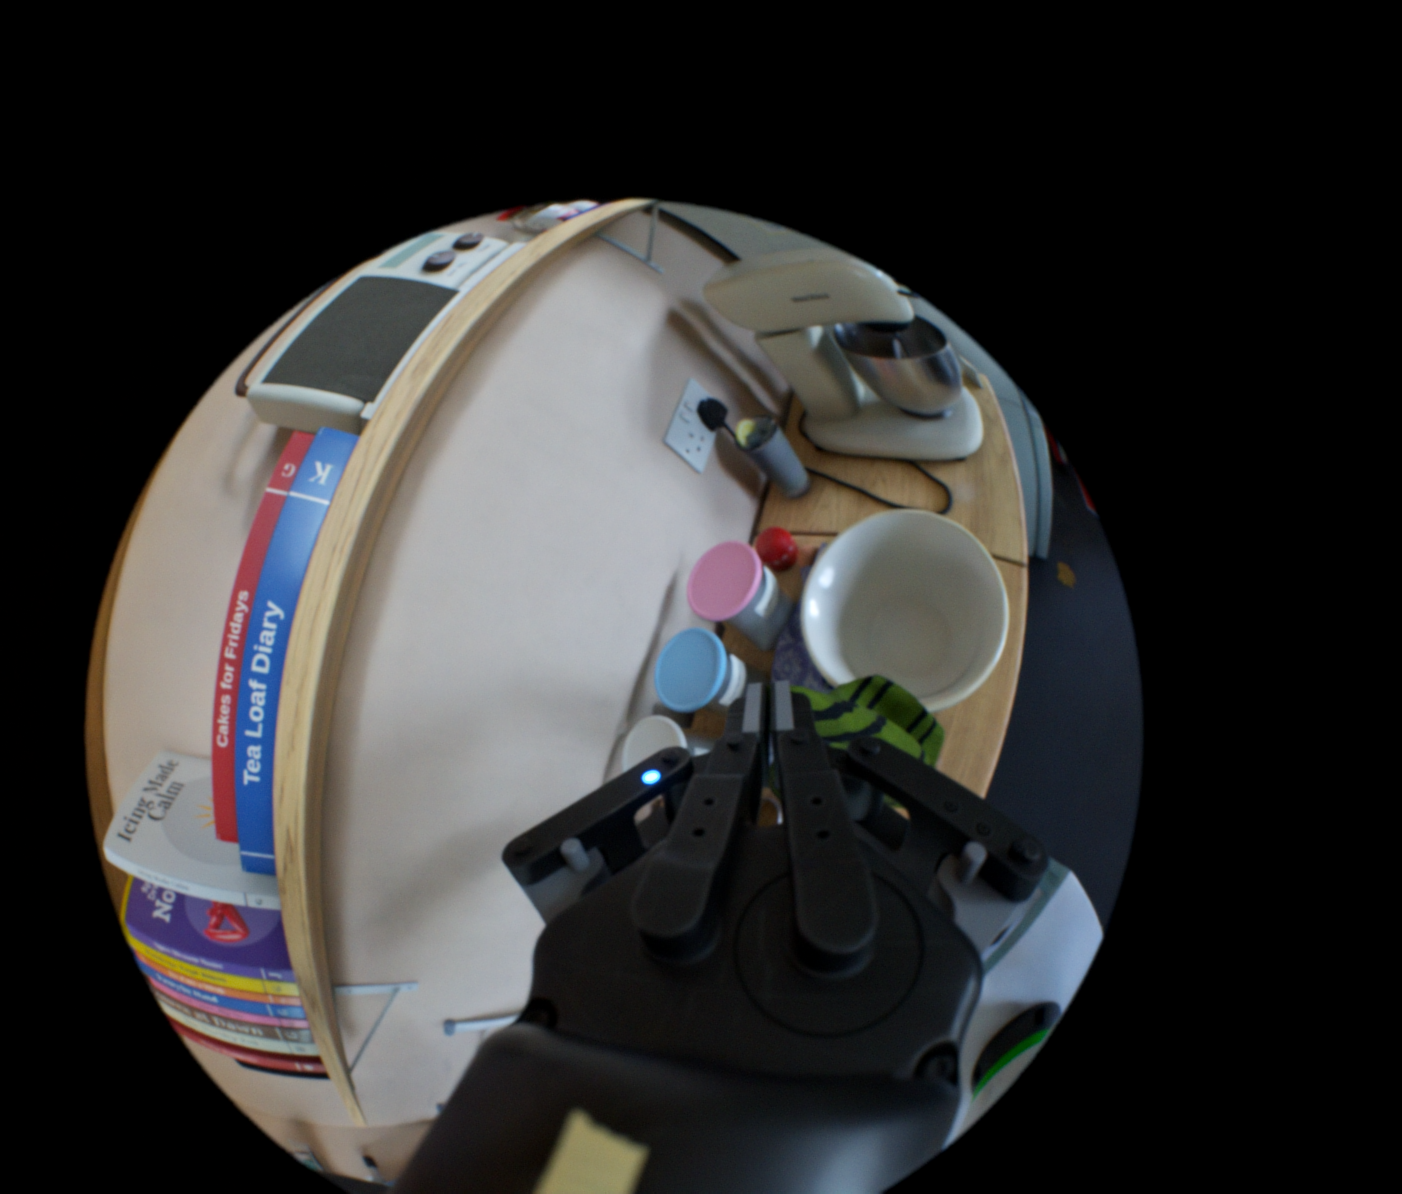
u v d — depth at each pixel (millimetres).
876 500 416
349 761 353
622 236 222
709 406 425
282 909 162
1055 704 615
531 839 90
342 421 164
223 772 134
